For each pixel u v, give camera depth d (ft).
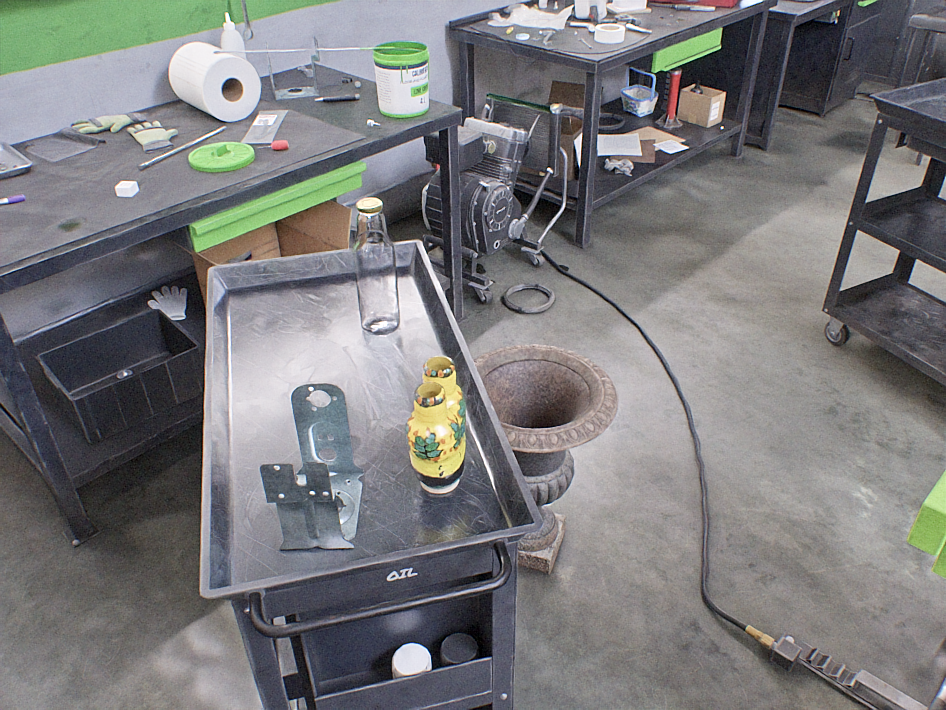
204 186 7.206
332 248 8.872
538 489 6.520
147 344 8.566
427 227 12.473
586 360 6.633
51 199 7.022
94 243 6.399
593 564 7.178
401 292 5.481
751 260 11.615
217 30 9.386
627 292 10.940
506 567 3.442
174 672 6.360
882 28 17.591
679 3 12.720
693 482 7.992
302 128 8.372
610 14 12.241
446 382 3.690
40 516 7.733
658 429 8.645
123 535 7.524
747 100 14.044
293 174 7.553
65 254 6.278
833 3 14.366
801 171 14.179
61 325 9.432
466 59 11.973
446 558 3.651
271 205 7.423
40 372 8.519
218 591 3.298
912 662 6.349
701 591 6.926
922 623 6.638
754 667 6.331
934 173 9.305
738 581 7.007
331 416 3.826
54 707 6.132
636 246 12.003
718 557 7.224
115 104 8.872
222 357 4.799
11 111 8.146
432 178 10.540
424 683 4.172
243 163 7.545
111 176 7.415
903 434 8.530
